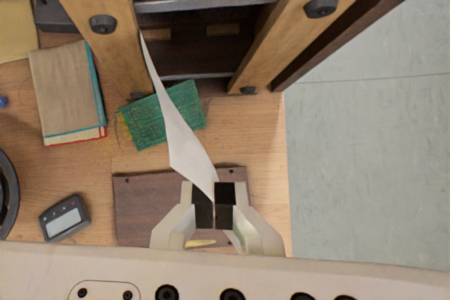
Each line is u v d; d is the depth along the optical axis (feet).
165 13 1.613
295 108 4.230
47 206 1.899
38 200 1.908
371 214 4.034
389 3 0.864
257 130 1.786
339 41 1.096
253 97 1.801
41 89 1.917
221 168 1.737
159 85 0.717
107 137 1.885
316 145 4.167
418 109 4.059
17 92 1.971
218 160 1.800
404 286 0.331
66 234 1.752
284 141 1.765
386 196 4.029
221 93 1.765
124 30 0.954
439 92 4.050
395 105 4.091
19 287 0.394
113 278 0.384
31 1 2.001
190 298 0.352
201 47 1.796
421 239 3.958
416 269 0.346
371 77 4.147
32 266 0.414
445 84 4.050
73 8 0.825
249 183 1.771
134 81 1.477
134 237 1.767
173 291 0.359
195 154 0.518
